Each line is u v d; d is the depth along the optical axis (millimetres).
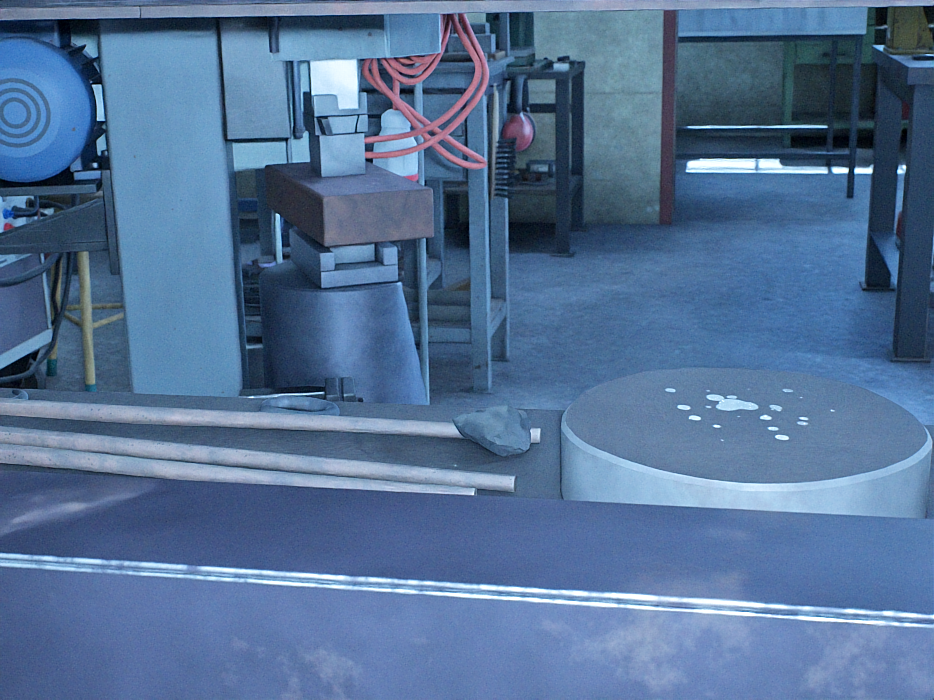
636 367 3795
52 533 560
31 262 3421
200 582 527
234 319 1677
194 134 1610
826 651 486
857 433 753
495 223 3783
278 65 1598
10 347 3333
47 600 543
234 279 1666
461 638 512
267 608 525
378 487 795
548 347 4014
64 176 1676
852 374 3688
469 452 875
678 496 699
